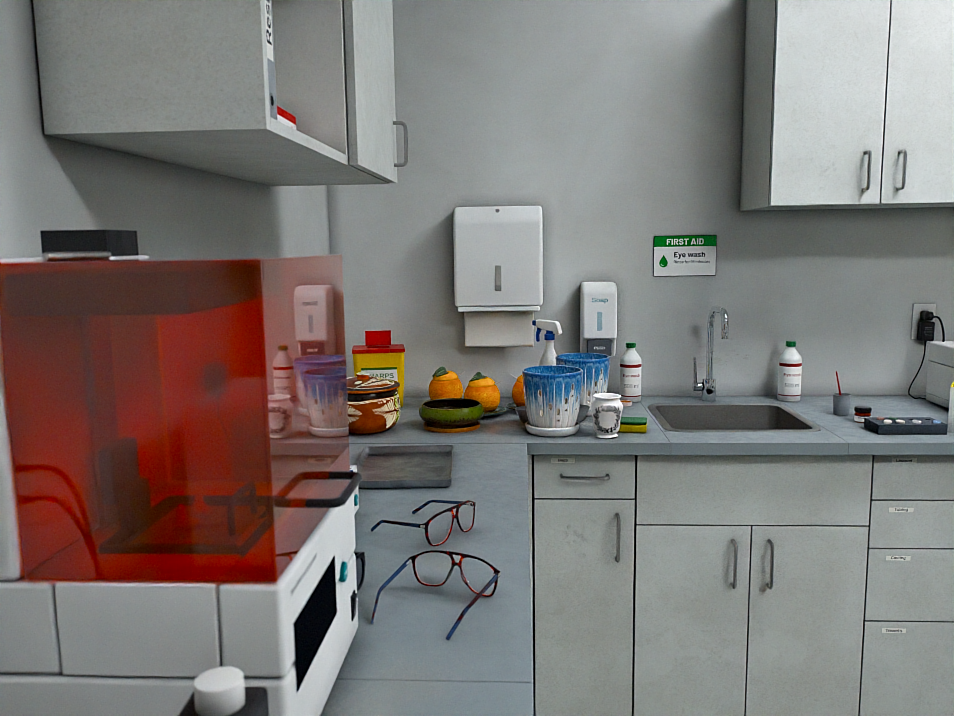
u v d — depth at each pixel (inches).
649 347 105.86
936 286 102.63
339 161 58.59
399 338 107.65
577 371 87.57
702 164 102.22
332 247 106.47
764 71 91.82
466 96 102.75
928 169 88.57
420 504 63.54
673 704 87.38
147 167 54.76
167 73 41.77
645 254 104.21
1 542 28.94
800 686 86.24
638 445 82.01
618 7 100.18
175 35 41.48
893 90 87.64
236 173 66.66
